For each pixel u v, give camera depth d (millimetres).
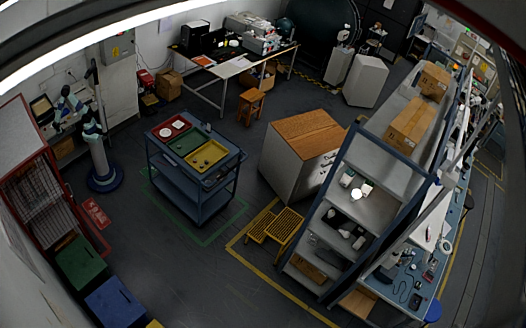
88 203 3141
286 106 5014
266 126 4589
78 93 3091
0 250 797
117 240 2945
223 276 2955
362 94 5235
